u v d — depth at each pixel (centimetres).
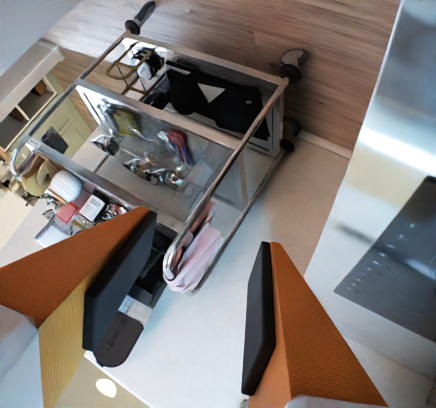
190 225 104.8
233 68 132.5
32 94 316.6
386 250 52.7
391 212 44.3
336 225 56.5
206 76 145.8
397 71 26.6
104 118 158.3
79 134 364.1
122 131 147.3
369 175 40.6
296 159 176.0
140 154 173.3
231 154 114.4
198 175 154.0
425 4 20.5
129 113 137.9
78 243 5.2
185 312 147.6
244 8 133.8
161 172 151.1
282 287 5.6
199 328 143.8
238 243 159.3
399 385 122.3
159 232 126.6
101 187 114.4
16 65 248.1
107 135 174.7
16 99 239.9
